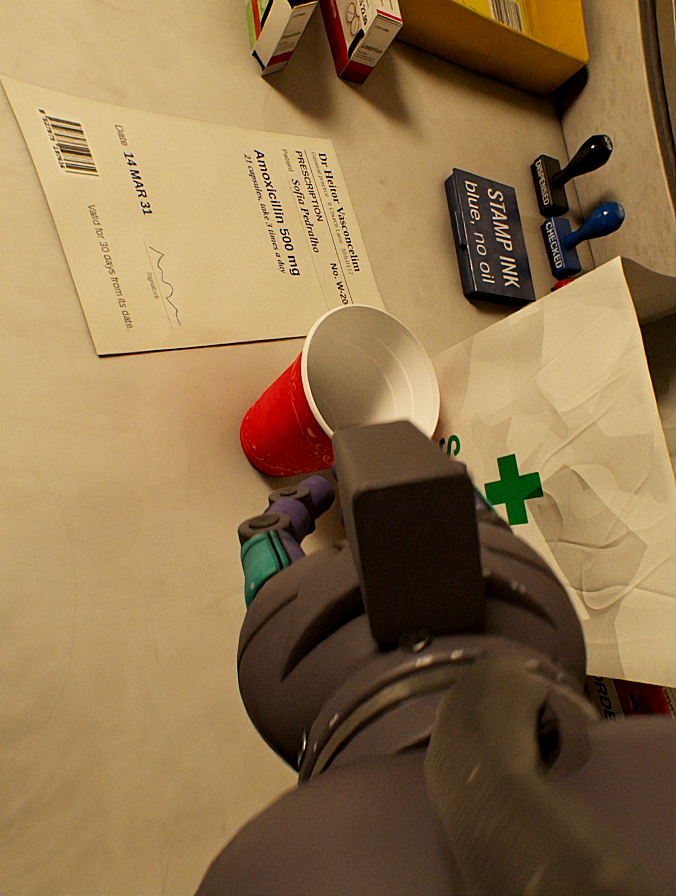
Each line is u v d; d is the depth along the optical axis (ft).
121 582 0.942
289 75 1.404
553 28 2.009
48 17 1.107
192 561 1.011
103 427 0.981
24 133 1.024
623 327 0.739
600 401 0.763
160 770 0.915
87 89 1.112
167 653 0.956
